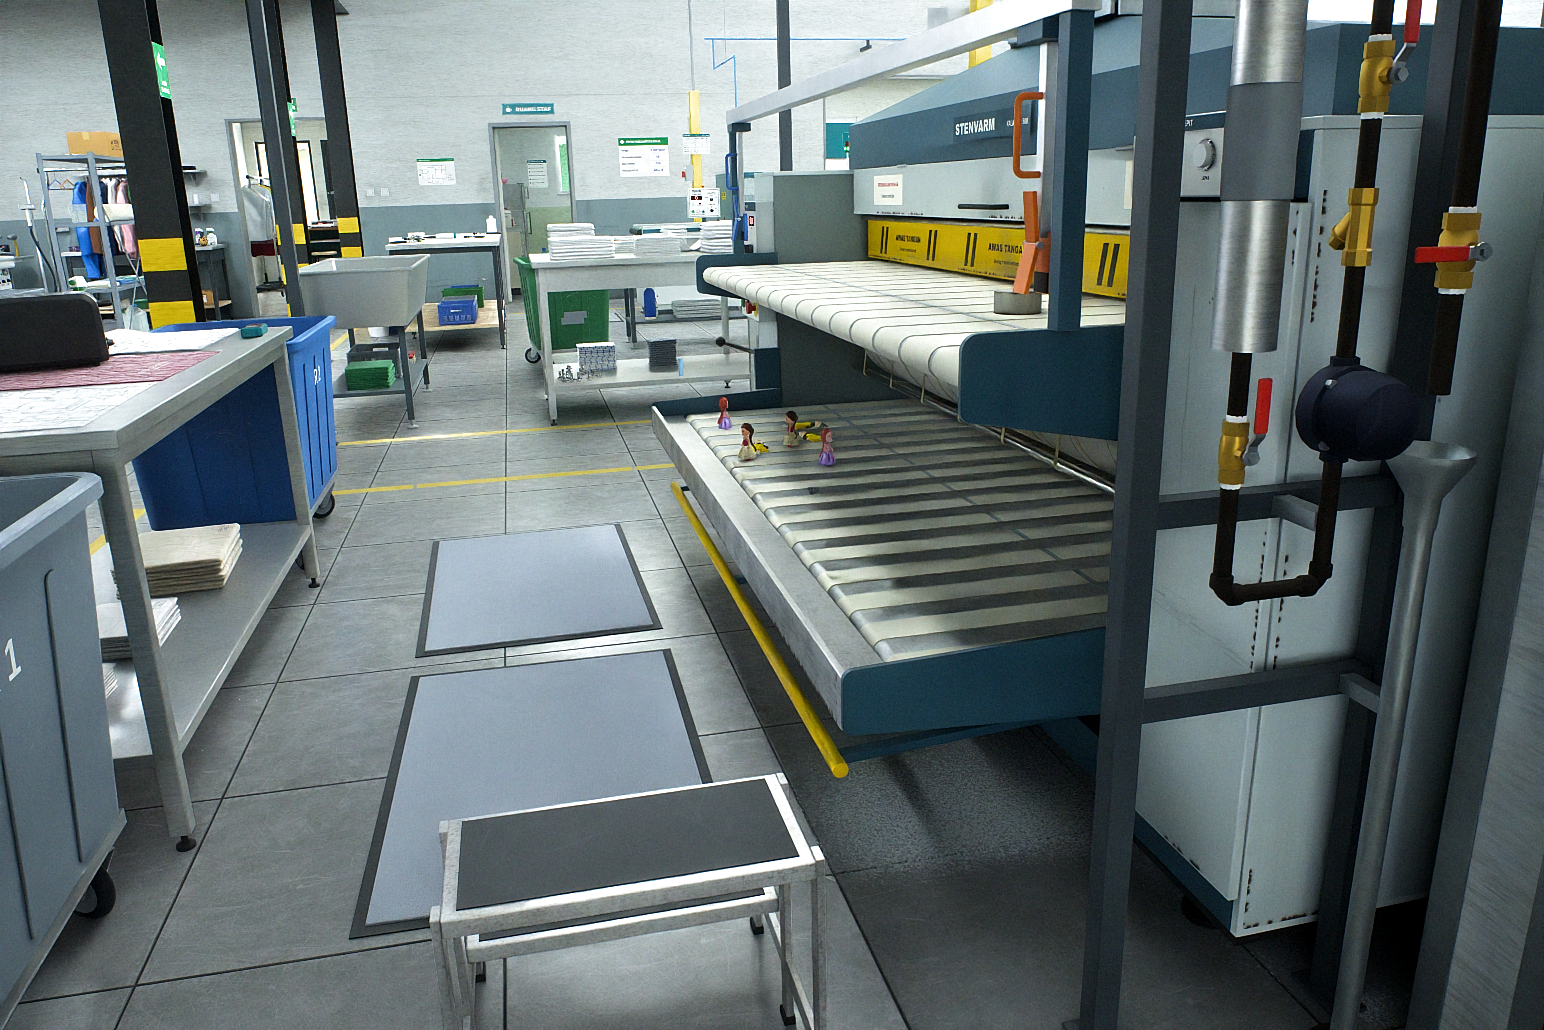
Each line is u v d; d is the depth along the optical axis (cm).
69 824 169.0
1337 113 172.2
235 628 268.1
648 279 597.9
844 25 1317.5
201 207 1210.1
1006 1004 167.8
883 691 183.7
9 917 147.7
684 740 250.8
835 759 208.7
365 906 195.0
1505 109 179.0
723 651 301.3
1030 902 191.7
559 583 355.2
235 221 1221.8
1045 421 177.3
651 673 286.5
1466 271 124.6
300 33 1187.4
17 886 150.5
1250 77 112.2
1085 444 267.8
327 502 438.1
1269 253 116.0
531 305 757.3
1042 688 190.9
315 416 393.5
